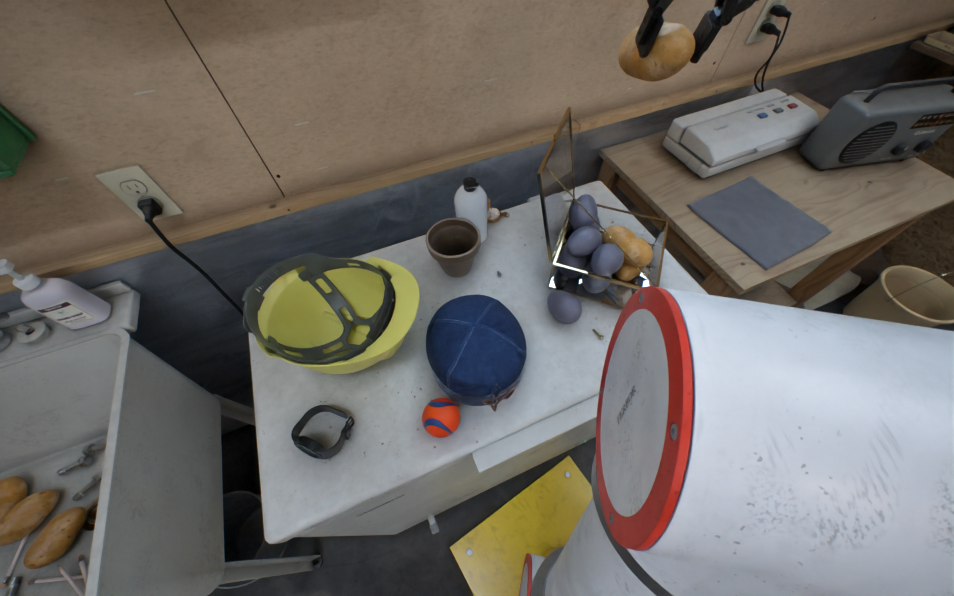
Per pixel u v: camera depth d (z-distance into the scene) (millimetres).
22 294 644
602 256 666
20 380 722
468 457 655
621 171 985
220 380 1168
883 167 974
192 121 625
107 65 531
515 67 781
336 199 820
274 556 1141
